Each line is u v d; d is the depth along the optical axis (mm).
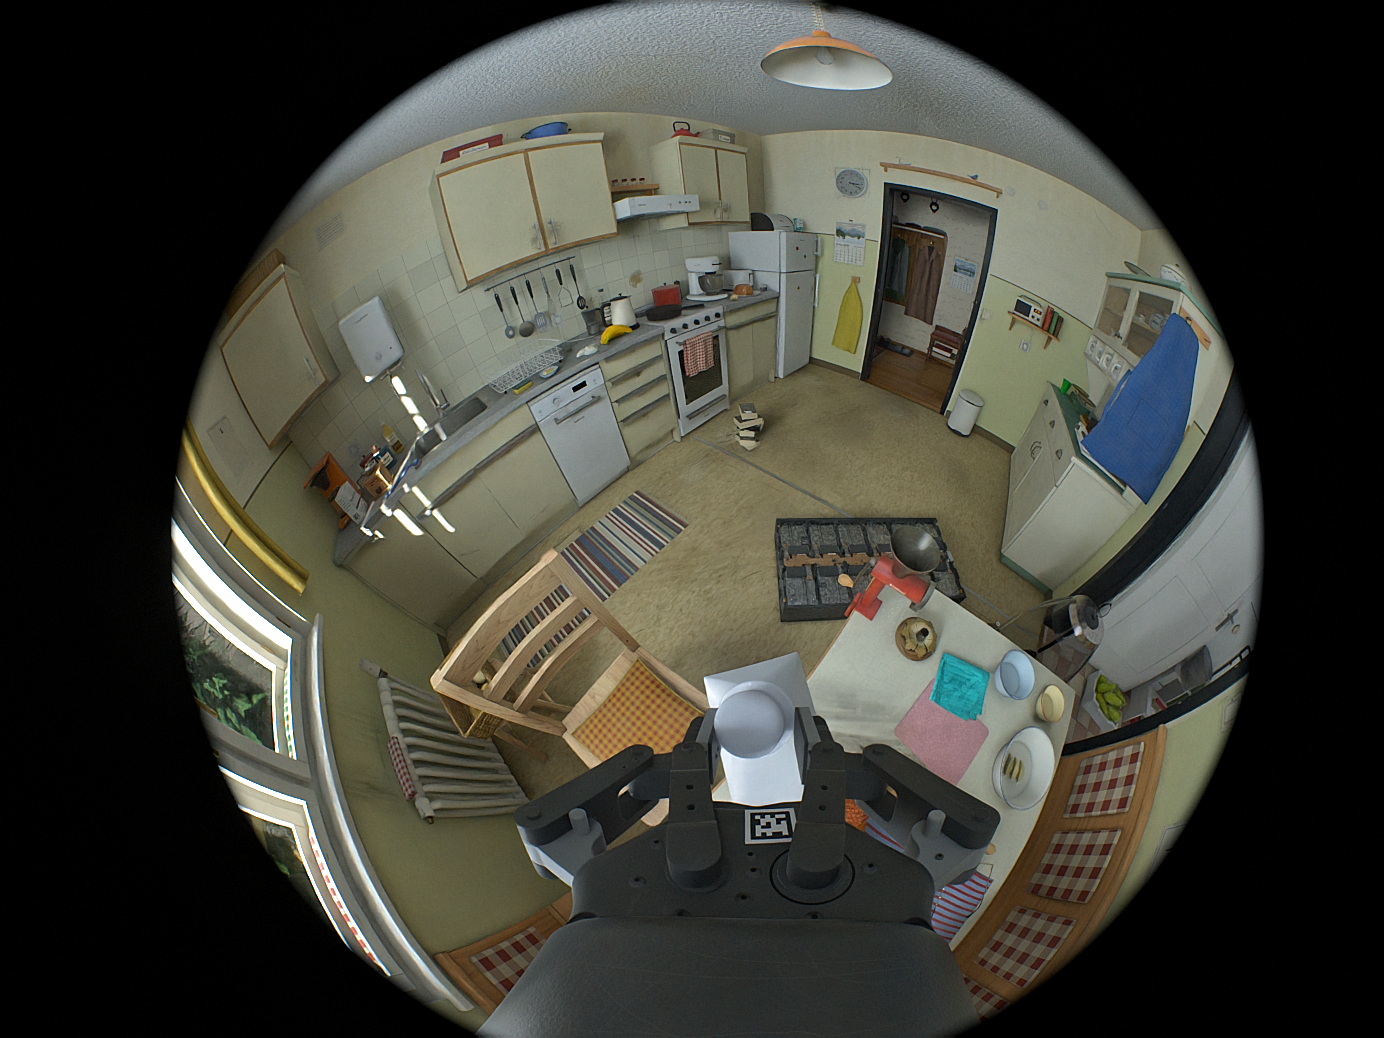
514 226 843
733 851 54
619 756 96
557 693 1311
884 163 1071
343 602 714
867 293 2180
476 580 1548
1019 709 470
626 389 1742
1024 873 293
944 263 2320
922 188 1101
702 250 1993
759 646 1406
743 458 2191
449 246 726
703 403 2283
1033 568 1319
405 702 679
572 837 59
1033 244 832
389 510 946
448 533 1287
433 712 798
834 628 1421
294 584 402
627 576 1677
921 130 605
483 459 1282
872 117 658
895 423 2388
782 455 2185
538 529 1837
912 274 2714
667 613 1539
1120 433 549
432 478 1099
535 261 1237
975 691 519
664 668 936
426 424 1299
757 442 2234
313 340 403
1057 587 1218
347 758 329
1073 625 519
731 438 2345
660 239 1694
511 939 246
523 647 626
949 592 1311
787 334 2511
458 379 1328
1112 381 642
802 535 1592
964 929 177
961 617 636
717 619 1502
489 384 1479
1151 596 532
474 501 1342
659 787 95
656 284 1944
